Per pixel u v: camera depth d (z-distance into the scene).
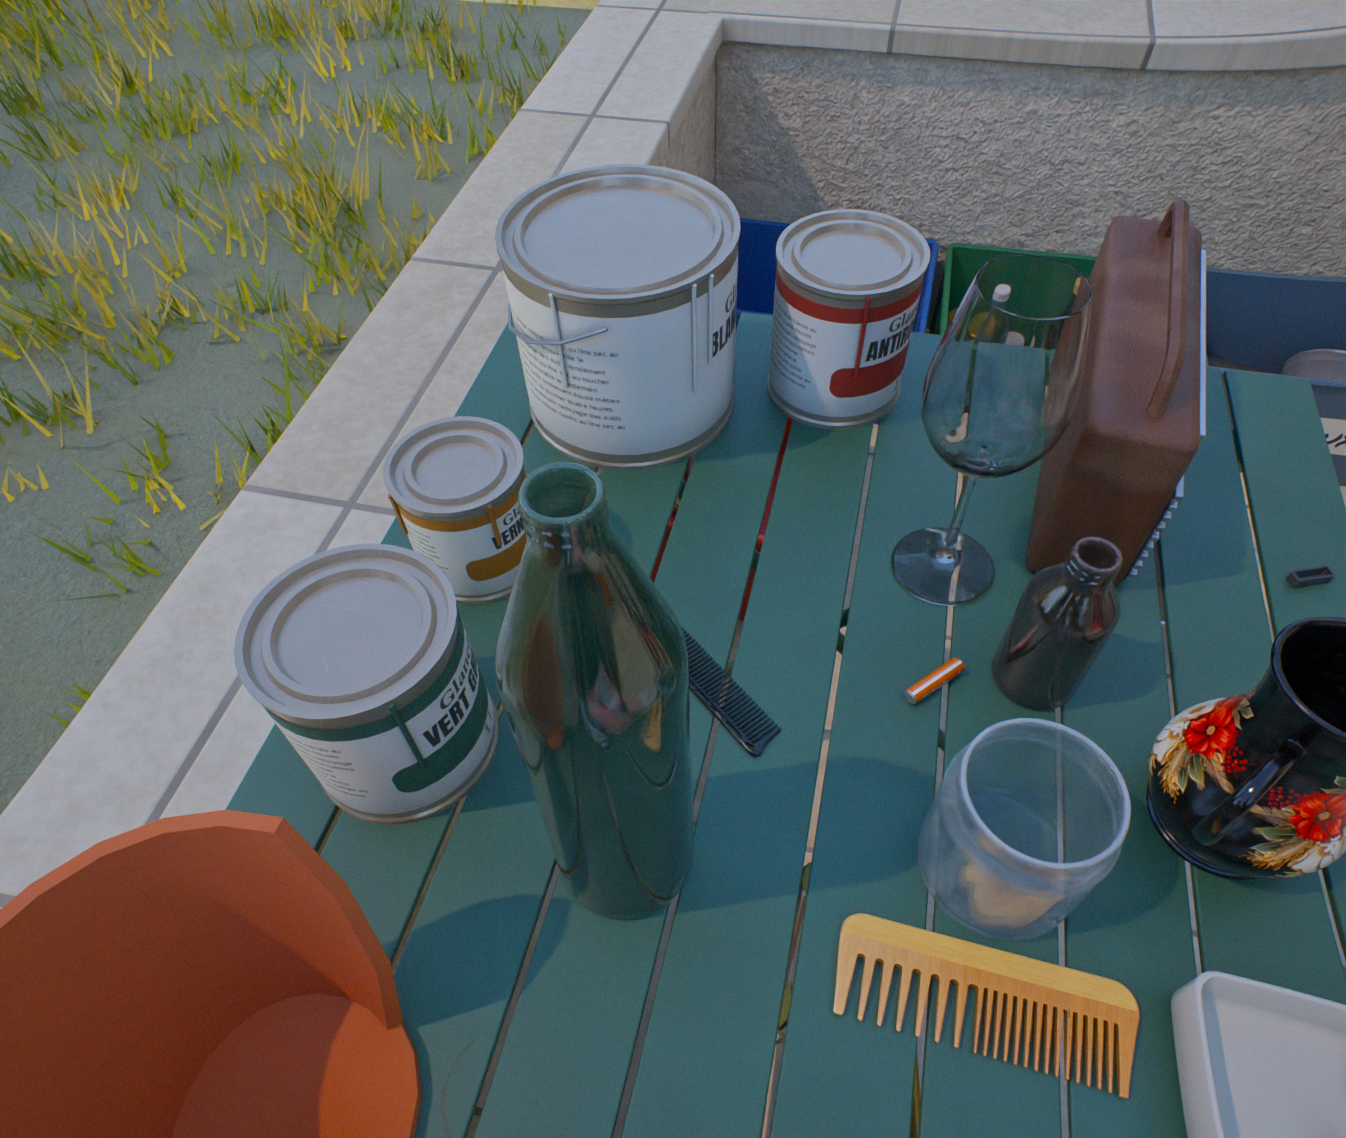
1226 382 0.755
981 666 0.588
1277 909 0.489
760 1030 0.459
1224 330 1.778
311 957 0.442
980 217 1.739
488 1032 0.462
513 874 0.512
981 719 0.564
